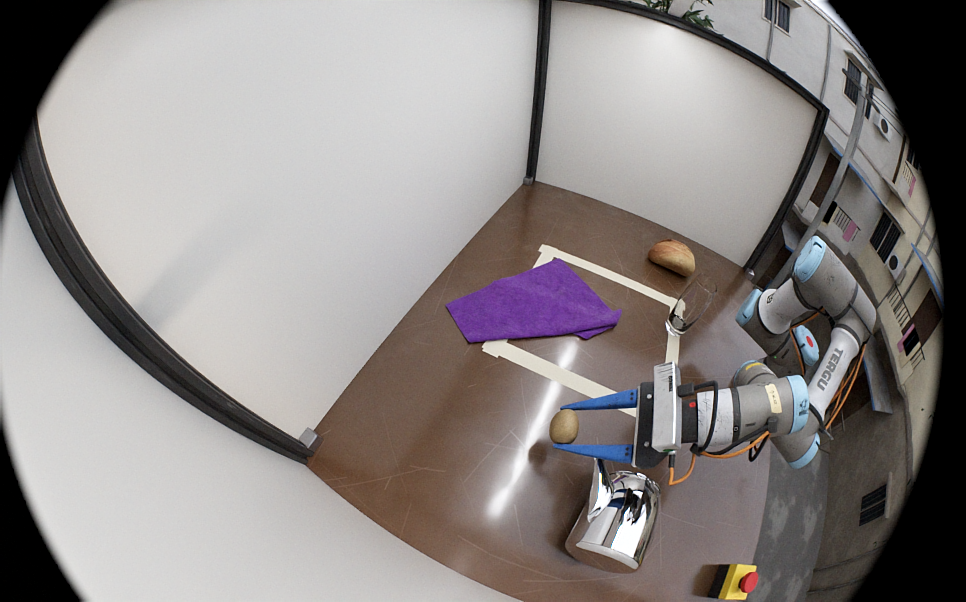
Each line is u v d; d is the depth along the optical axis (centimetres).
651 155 69.8
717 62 36.4
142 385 12.6
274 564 9.9
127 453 6.2
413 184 45.9
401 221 47.5
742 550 25.4
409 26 26.7
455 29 33.6
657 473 39.3
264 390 33.0
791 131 33.2
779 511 249.6
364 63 25.4
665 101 55.2
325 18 17.3
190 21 6.4
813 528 175.7
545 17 51.1
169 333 18.4
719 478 36.1
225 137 16.9
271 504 17.4
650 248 75.8
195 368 22.2
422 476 41.7
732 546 26.8
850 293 14.0
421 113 39.0
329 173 30.3
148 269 14.8
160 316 17.1
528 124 79.4
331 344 43.3
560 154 86.7
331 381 46.4
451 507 38.7
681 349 54.4
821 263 17.8
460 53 38.2
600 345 55.9
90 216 7.5
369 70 26.7
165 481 7.8
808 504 222.1
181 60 8.5
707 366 51.3
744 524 28.7
